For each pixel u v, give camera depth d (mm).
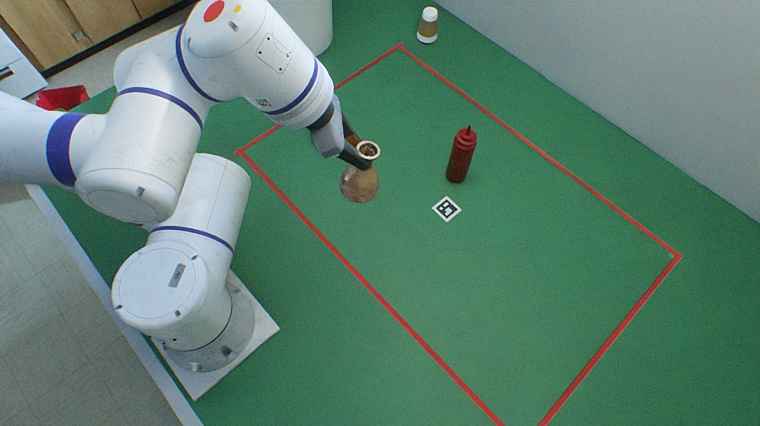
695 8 994
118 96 522
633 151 1288
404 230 1160
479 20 1479
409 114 1340
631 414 962
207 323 837
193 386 967
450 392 978
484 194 1214
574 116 1346
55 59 2240
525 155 1276
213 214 868
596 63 1257
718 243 1155
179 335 802
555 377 996
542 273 1110
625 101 1261
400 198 1204
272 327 1028
